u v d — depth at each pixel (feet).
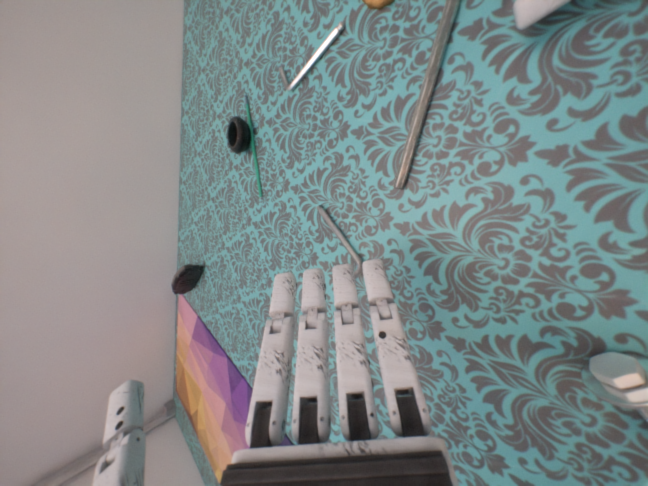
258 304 1.164
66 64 1.137
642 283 0.386
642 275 0.385
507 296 0.506
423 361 0.641
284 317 0.426
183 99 1.515
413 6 0.571
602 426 0.432
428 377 0.637
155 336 2.006
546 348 0.472
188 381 1.990
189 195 1.605
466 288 0.556
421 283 0.624
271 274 1.067
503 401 0.529
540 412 0.488
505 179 0.488
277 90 0.920
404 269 0.651
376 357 0.740
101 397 1.854
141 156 1.484
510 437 0.527
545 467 0.492
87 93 1.221
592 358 0.409
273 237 1.030
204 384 1.745
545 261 0.461
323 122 0.787
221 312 1.453
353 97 0.703
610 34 0.383
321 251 0.850
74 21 1.109
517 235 0.485
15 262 1.250
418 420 0.274
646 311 0.386
